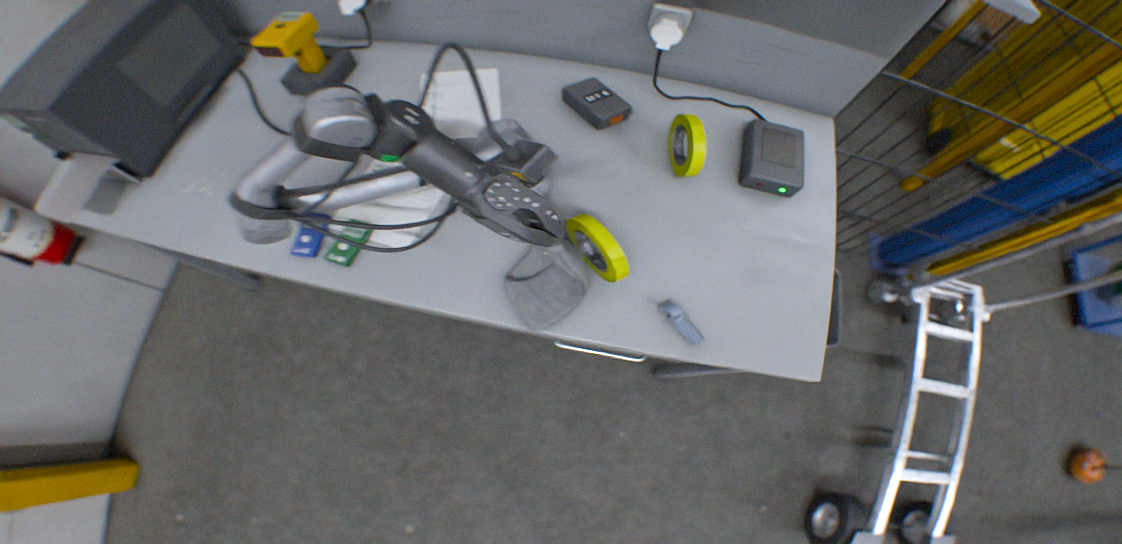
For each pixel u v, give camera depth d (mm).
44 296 1031
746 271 699
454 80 816
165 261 1558
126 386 1443
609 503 1398
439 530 1343
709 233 719
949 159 1569
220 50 750
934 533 1107
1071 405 1524
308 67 747
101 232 1216
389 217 710
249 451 1398
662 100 815
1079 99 1165
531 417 1496
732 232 722
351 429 1453
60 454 1102
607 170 753
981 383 1566
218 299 1593
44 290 1028
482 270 685
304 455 1409
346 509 1350
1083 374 1580
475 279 679
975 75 1698
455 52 847
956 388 1296
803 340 662
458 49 385
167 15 584
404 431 1461
